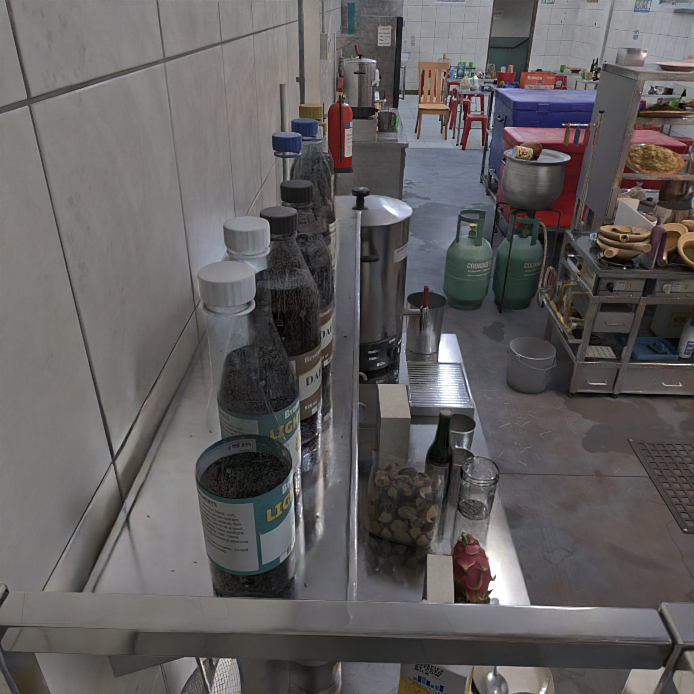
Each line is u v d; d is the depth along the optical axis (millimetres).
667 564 2268
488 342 3731
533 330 3877
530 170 3620
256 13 1212
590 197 3629
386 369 1586
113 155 524
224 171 959
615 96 3303
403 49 13148
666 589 2170
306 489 563
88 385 486
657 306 3348
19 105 380
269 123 1424
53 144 420
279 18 1553
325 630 298
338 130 3491
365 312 1466
